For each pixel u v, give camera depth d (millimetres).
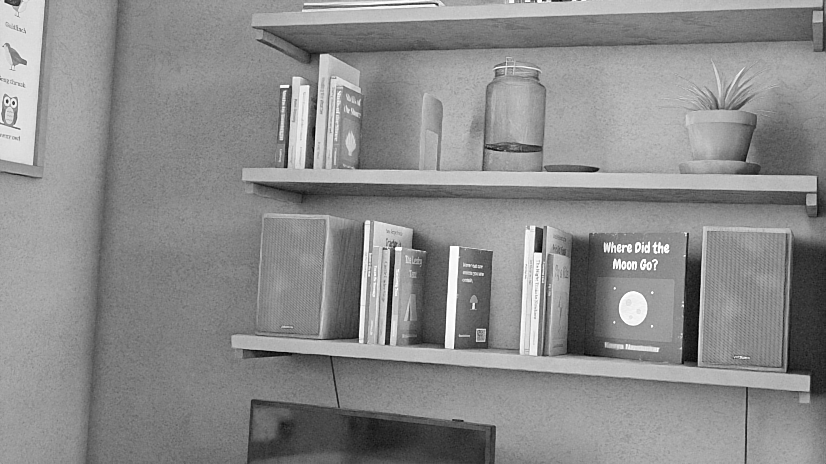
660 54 2266
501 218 2354
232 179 2578
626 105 2282
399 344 2169
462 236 2380
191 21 2646
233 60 2600
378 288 2176
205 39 2629
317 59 2526
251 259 2547
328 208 2491
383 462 2168
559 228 2311
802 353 2134
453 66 2415
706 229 1988
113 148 2695
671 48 2259
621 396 2243
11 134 2372
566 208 2309
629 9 2038
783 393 2140
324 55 2284
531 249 2080
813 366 2125
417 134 2432
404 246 2348
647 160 2259
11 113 2370
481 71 2392
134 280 2648
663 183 1995
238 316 2548
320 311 2230
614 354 2132
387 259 2180
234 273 2559
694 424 2192
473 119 2391
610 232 2274
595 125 2300
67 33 2544
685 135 2237
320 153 2272
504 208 2353
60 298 2551
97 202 2669
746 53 2208
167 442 2587
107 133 2698
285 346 2223
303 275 2241
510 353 2093
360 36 2335
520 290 2329
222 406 2545
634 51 2284
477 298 2209
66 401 2583
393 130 2451
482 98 2387
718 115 2030
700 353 1976
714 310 1967
